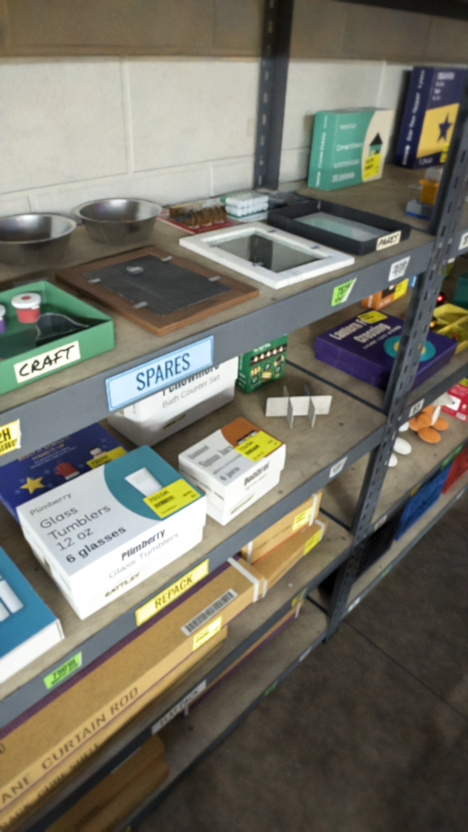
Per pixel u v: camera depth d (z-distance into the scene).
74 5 0.771
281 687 1.629
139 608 0.796
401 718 1.563
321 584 1.814
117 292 0.674
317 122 1.143
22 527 0.819
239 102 1.071
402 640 1.772
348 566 1.507
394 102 1.436
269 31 1.039
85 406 0.538
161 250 0.804
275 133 1.125
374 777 1.431
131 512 0.797
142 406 1.014
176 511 0.802
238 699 1.498
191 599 1.102
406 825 1.338
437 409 1.782
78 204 0.931
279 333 0.723
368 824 1.339
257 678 1.550
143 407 1.017
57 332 0.594
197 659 1.103
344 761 1.462
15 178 0.833
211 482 0.890
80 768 0.960
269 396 1.259
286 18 0.996
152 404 1.033
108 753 0.997
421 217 1.050
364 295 0.842
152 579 0.832
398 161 1.473
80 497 0.817
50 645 0.729
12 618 0.712
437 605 1.888
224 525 0.929
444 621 1.836
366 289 0.838
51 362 0.521
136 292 0.676
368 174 1.289
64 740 0.871
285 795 1.389
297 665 1.689
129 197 0.998
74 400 0.524
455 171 0.861
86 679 0.955
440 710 1.585
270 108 1.108
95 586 0.747
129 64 0.874
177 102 0.972
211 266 0.787
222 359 0.661
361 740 1.509
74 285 0.691
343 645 1.751
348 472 1.676
